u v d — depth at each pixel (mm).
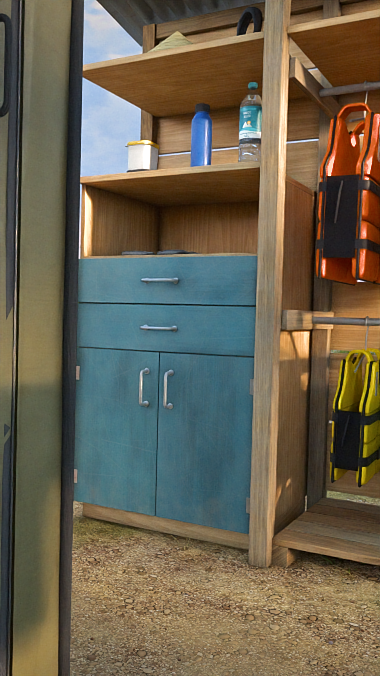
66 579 885
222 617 1707
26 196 800
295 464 2486
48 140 836
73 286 873
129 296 2332
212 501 2193
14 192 778
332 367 2574
